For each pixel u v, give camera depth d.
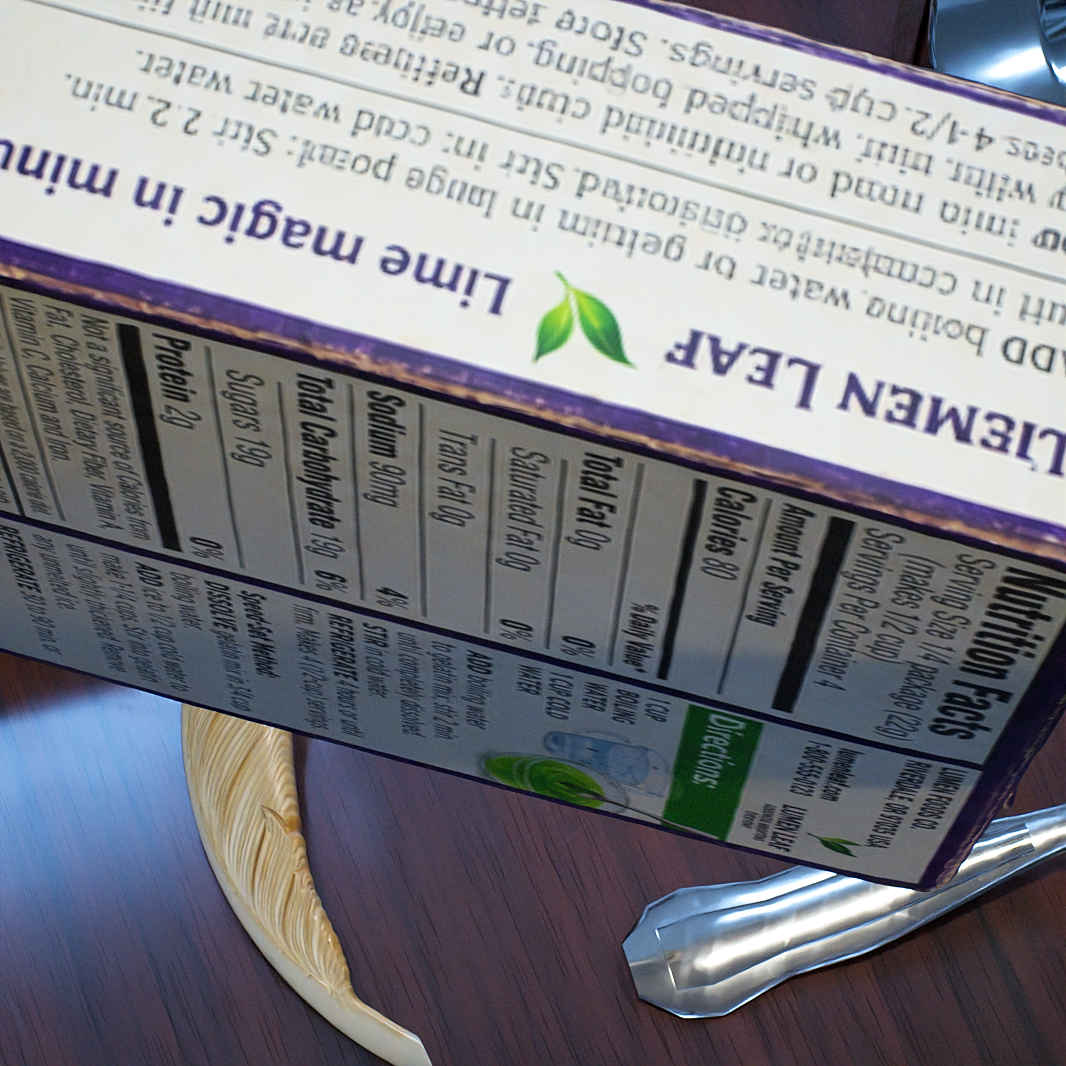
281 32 0.170
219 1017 0.475
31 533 0.202
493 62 0.170
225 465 0.181
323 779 0.491
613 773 0.217
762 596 0.177
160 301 0.165
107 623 0.216
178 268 0.165
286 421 0.173
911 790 0.204
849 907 0.479
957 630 0.174
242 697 0.225
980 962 0.482
